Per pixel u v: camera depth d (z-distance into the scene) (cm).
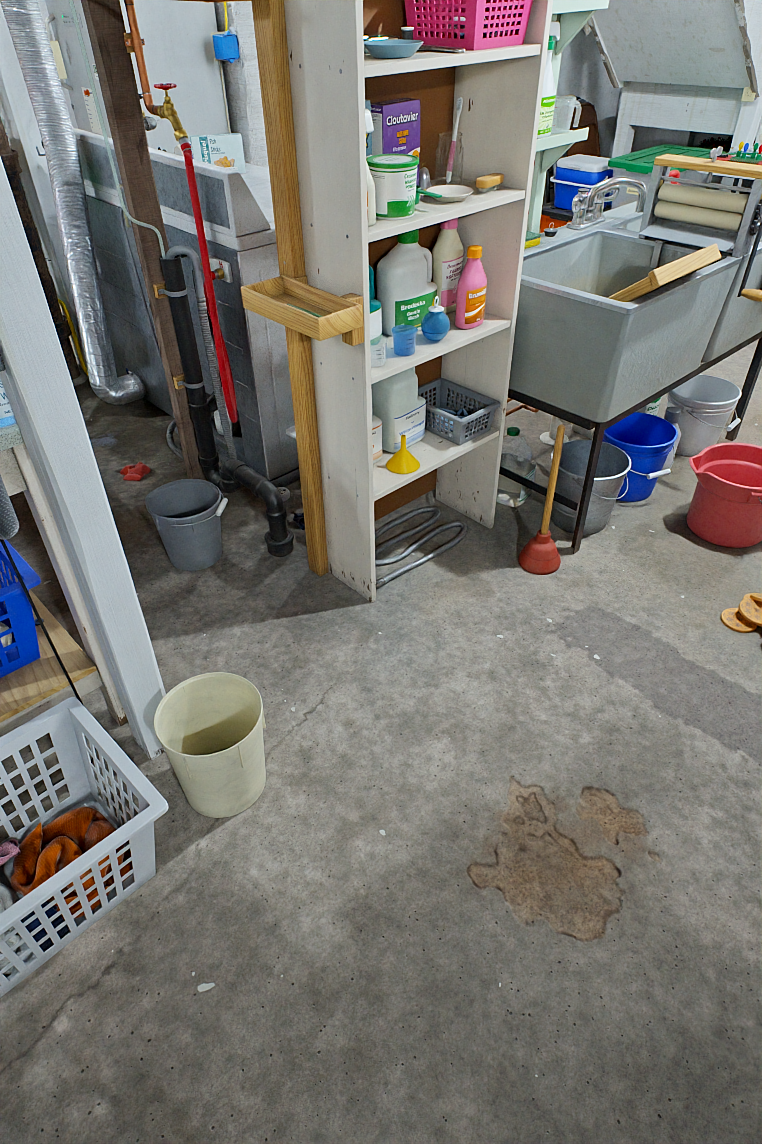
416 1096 129.3
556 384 219.3
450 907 154.4
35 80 250.5
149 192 210.4
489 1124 126.2
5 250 109.8
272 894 157.1
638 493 269.2
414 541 255.0
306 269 180.0
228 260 234.7
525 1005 140.0
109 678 182.4
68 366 354.3
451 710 195.5
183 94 378.1
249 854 164.3
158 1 352.6
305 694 200.6
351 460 202.5
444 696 199.3
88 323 300.4
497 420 233.8
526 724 191.5
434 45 163.3
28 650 176.4
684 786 176.6
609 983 142.9
